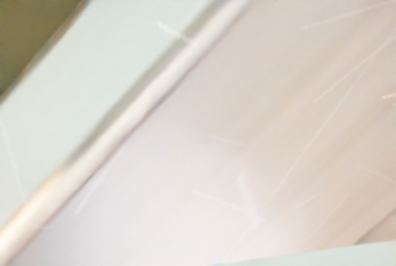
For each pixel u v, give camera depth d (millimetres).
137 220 126
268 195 141
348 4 111
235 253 152
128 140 110
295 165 138
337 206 158
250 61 110
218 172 127
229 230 144
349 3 111
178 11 103
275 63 113
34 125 114
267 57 111
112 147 110
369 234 179
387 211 173
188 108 111
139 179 118
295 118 126
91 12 110
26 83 115
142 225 128
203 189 129
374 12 115
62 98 111
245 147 126
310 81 121
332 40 115
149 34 105
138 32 106
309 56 116
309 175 143
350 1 111
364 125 139
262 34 107
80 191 113
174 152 117
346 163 146
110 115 108
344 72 123
